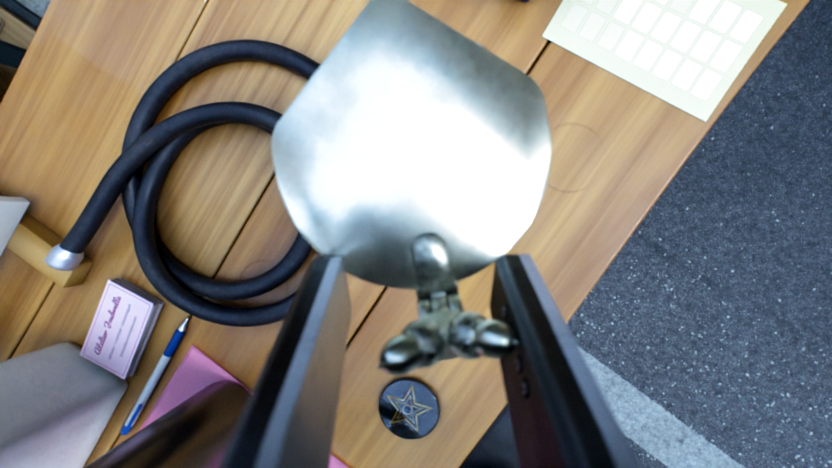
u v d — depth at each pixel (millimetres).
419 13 94
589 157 311
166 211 371
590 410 56
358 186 96
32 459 319
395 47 94
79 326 391
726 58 293
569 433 54
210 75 358
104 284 384
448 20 324
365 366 347
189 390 371
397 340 77
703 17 295
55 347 374
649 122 304
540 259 320
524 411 72
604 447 51
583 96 310
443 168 96
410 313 339
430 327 80
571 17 309
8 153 394
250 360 364
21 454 305
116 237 380
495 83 94
